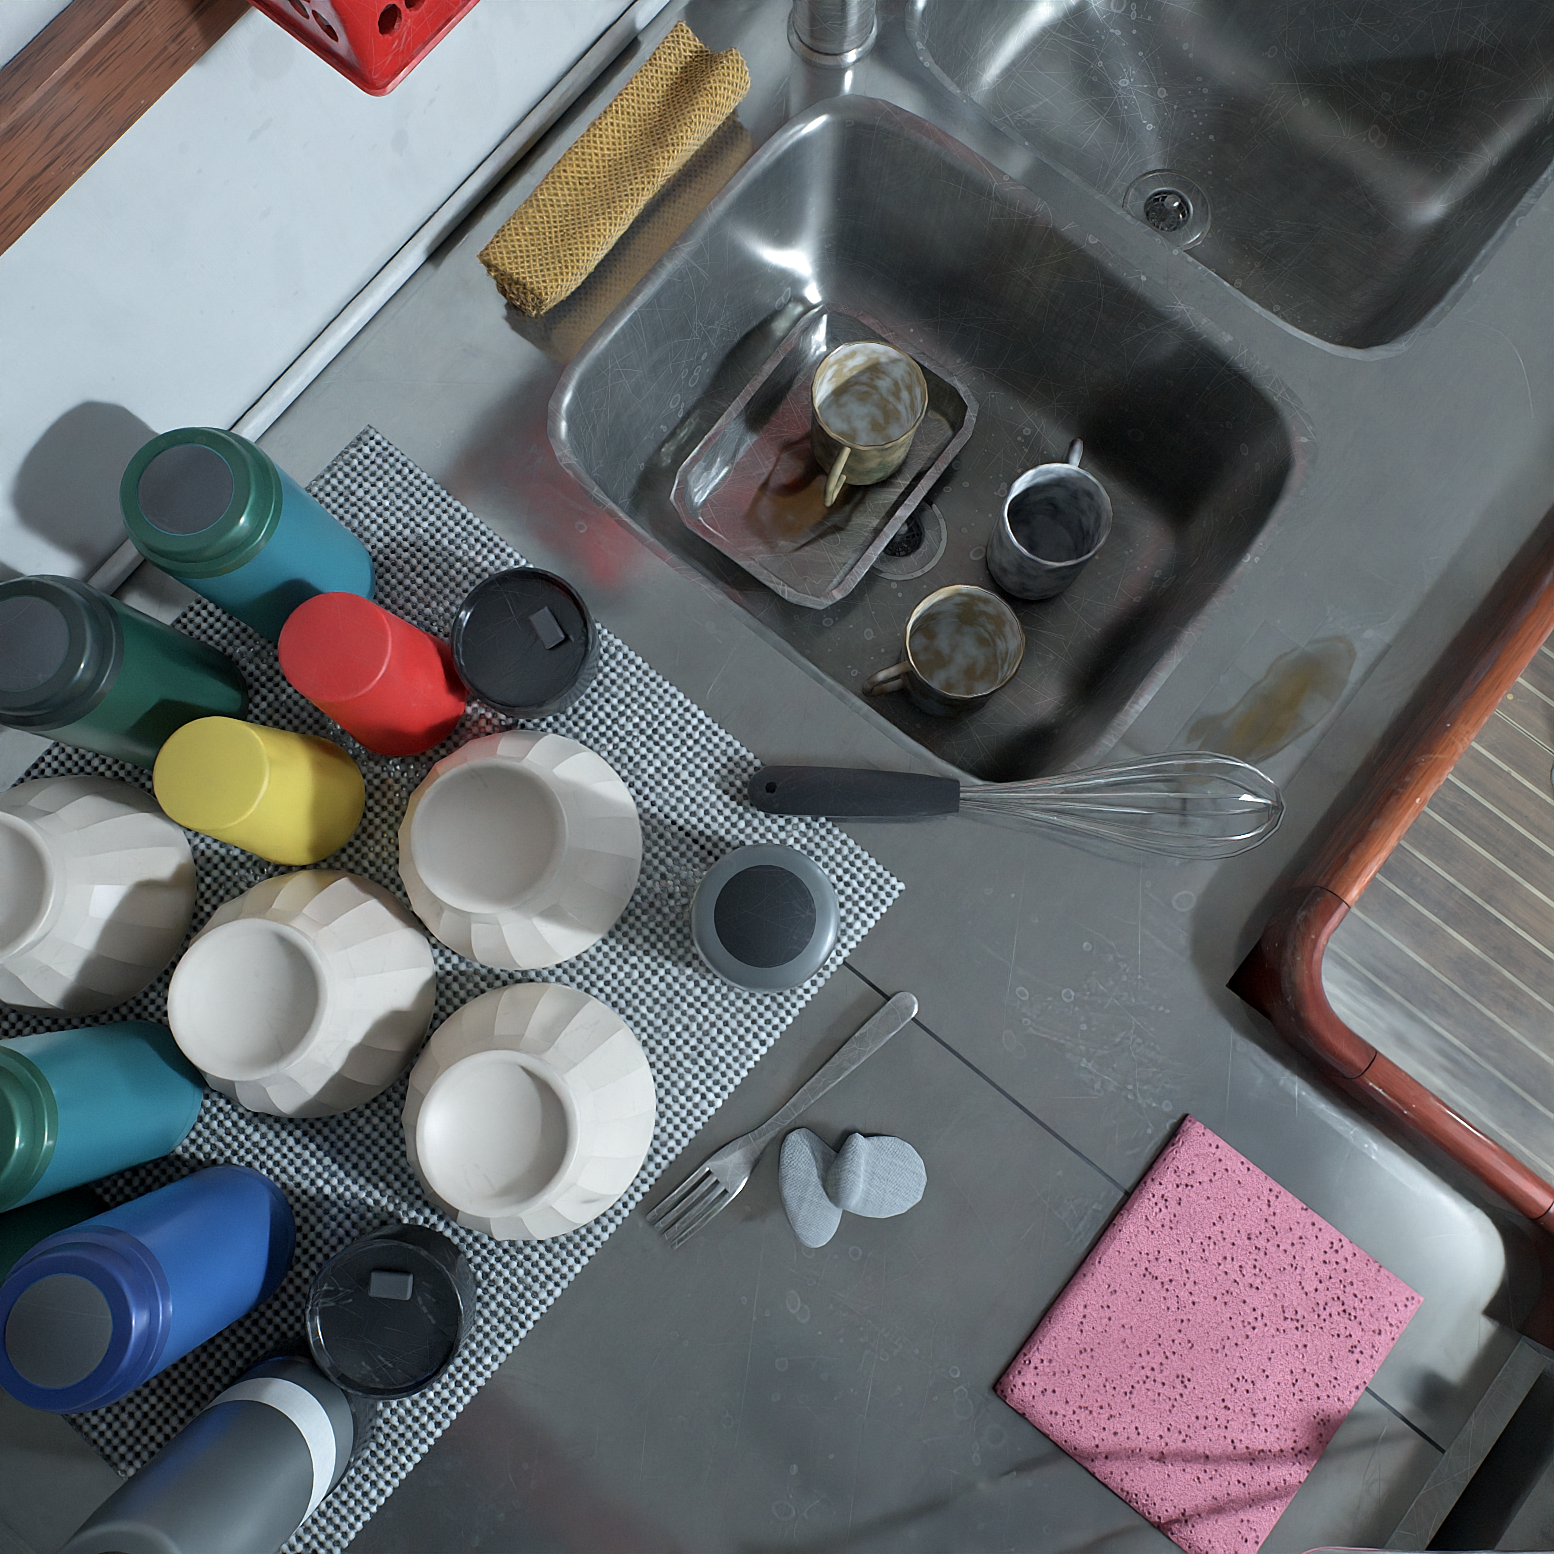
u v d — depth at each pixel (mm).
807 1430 623
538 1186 563
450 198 725
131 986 646
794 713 686
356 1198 639
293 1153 643
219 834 572
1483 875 1602
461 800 596
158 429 653
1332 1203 642
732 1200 642
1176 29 956
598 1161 589
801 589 883
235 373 674
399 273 718
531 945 620
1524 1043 1565
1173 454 840
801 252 869
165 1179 640
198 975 582
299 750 609
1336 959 1582
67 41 455
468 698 684
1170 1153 644
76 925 600
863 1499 617
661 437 880
